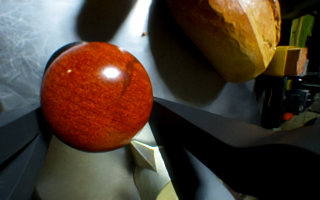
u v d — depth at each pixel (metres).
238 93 0.253
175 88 0.175
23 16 0.091
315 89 1.476
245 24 0.104
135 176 0.151
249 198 0.223
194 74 0.187
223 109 0.237
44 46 0.101
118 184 0.162
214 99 0.219
